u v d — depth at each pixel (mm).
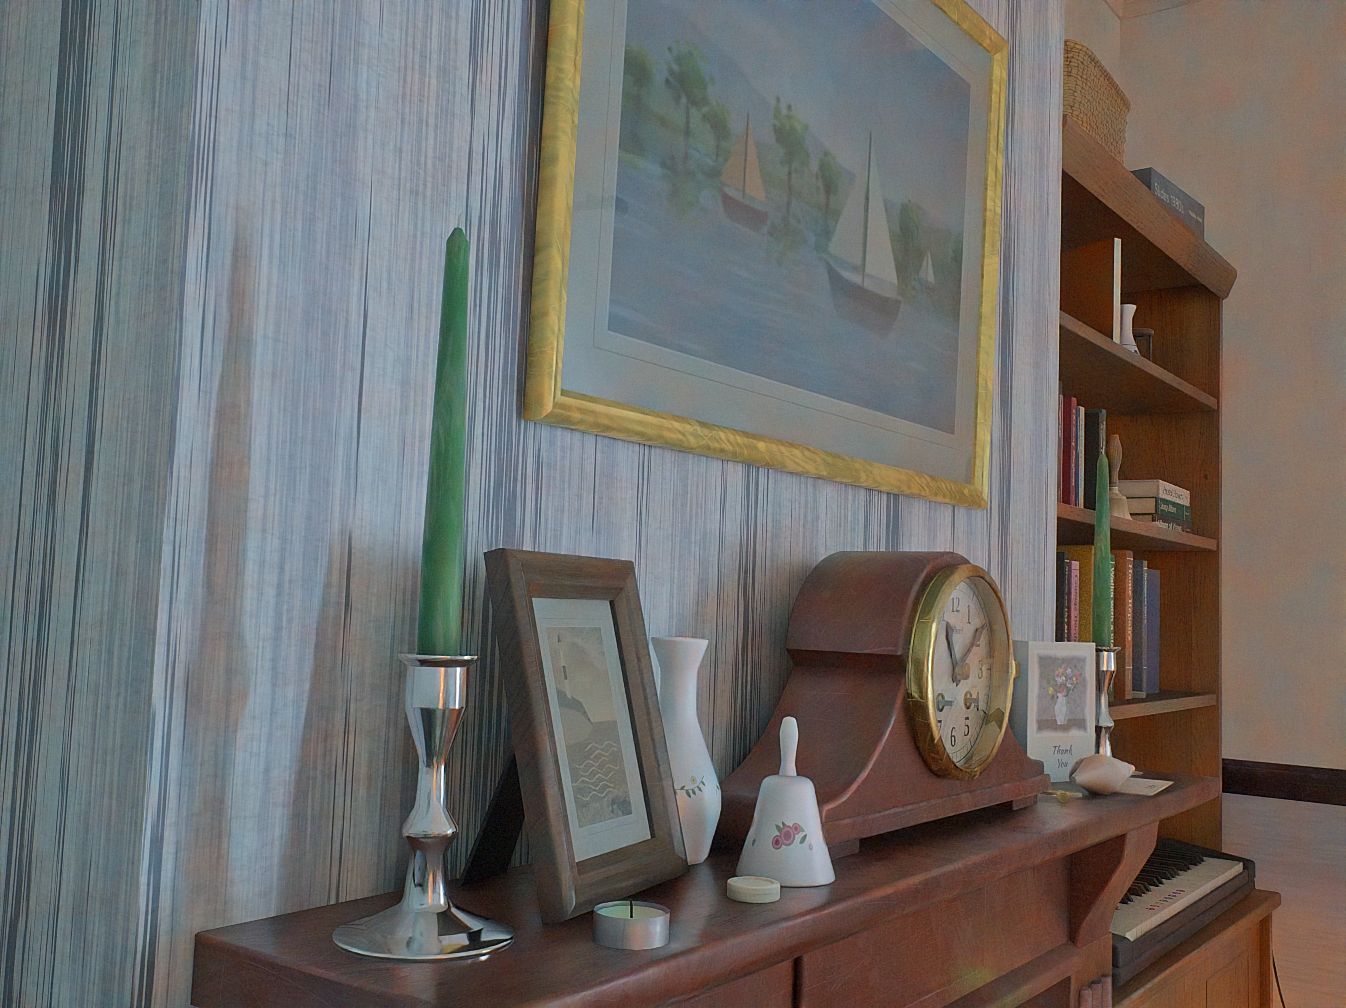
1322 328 2475
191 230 650
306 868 699
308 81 709
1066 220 2084
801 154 1108
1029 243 1563
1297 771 2427
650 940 642
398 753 752
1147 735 2436
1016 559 1513
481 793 805
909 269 1274
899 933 1029
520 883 778
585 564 781
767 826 810
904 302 1267
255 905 673
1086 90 1859
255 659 675
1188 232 2169
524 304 845
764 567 1073
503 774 765
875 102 1214
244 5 678
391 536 750
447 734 645
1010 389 1508
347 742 722
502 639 708
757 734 1060
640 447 941
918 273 1290
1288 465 2489
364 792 731
